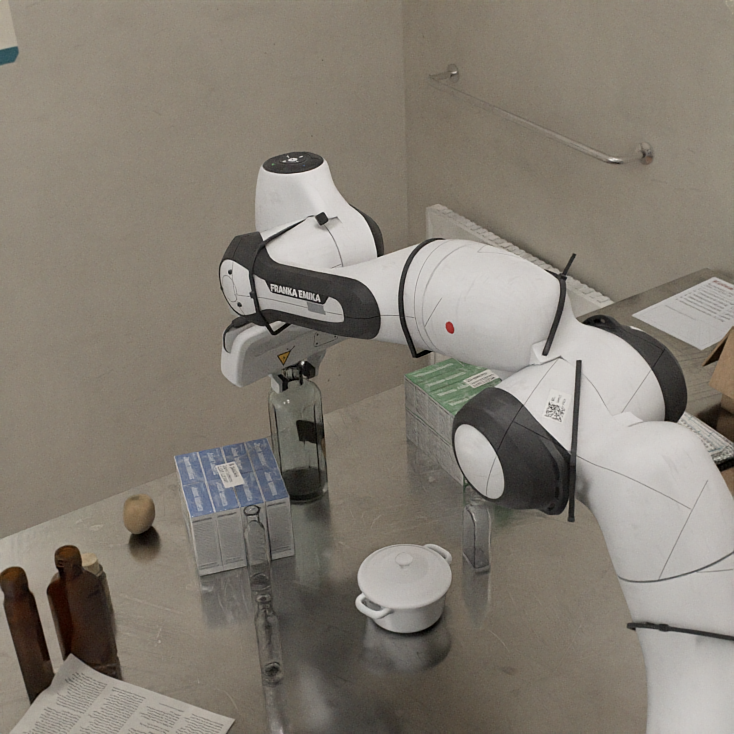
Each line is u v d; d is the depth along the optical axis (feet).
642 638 3.165
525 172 8.227
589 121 7.494
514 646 4.410
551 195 8.063
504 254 3.445
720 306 6.515
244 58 8.336
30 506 8.986
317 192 4.234
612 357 3.311
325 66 8.726
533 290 3.292
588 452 3.138
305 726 4.125
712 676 3.032
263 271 3.959
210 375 9.379
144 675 4.358
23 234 8.004
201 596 4.706
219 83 8.315
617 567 3.149
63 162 7.938
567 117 7.662
